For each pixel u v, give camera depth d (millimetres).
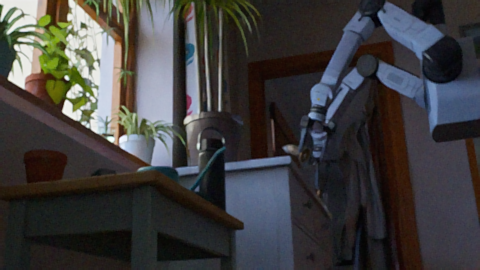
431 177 3069
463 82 1924
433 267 2930
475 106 1907
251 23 3671
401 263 3098
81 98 1585
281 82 4715
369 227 3473
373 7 2085
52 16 1920
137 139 2125
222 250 1407
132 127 2051
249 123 3461
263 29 3633
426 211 3023
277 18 3629
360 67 2497
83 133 1622
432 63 1851
